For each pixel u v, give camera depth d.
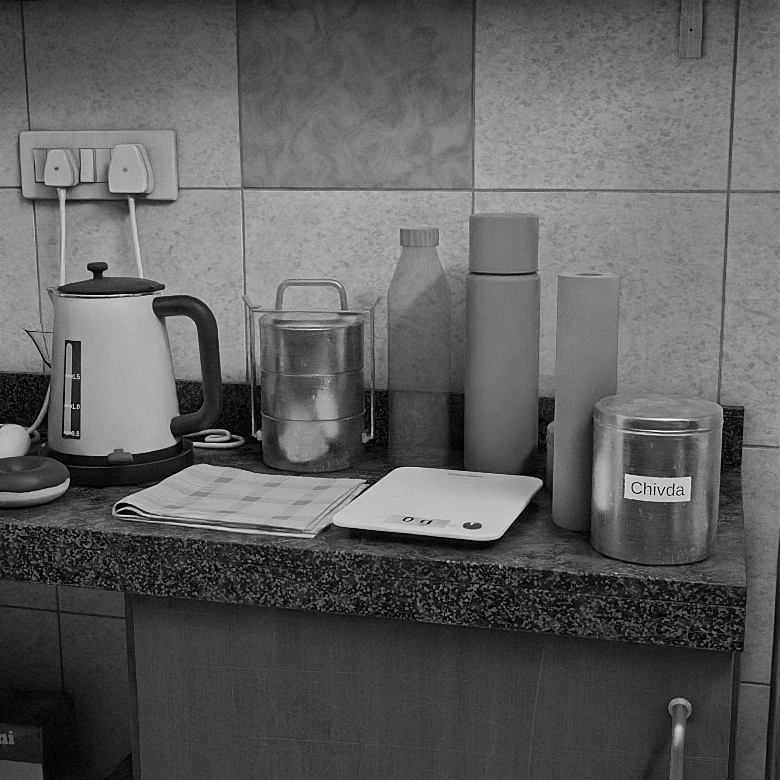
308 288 1.564
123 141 1.582
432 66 1.470
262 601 1.177
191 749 1.260
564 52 1.427
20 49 1.605
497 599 1.114
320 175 1.532
